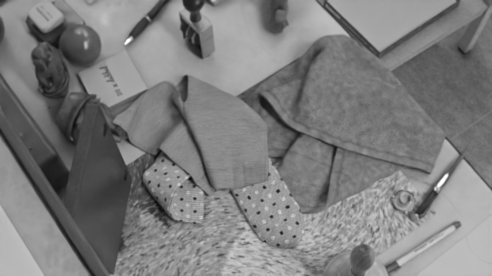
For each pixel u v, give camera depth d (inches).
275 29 32.29
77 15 33.46
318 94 29.72
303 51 32.70
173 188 29.23
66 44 31.30
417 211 29.33
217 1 33.45
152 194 30.03
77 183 22.75
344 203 30.08
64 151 31.57
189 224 30.09
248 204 29.82
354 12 61.87
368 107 29.97
